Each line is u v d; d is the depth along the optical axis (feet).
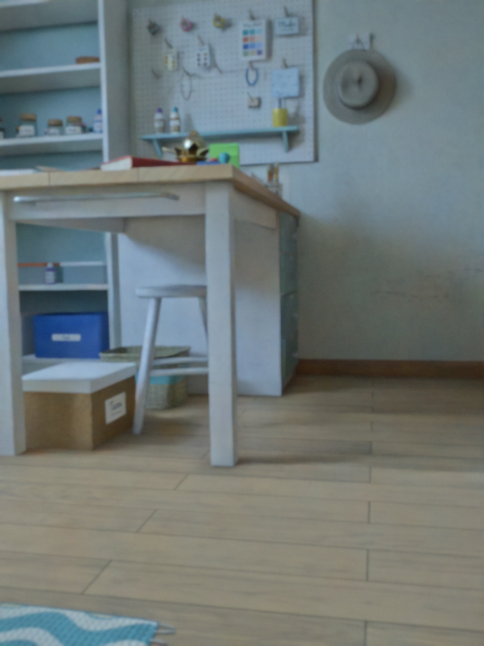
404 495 4.716
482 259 9.277
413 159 9.352
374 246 9.568
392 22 9.252
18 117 10.463
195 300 8.493
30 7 9.486
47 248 10.555
